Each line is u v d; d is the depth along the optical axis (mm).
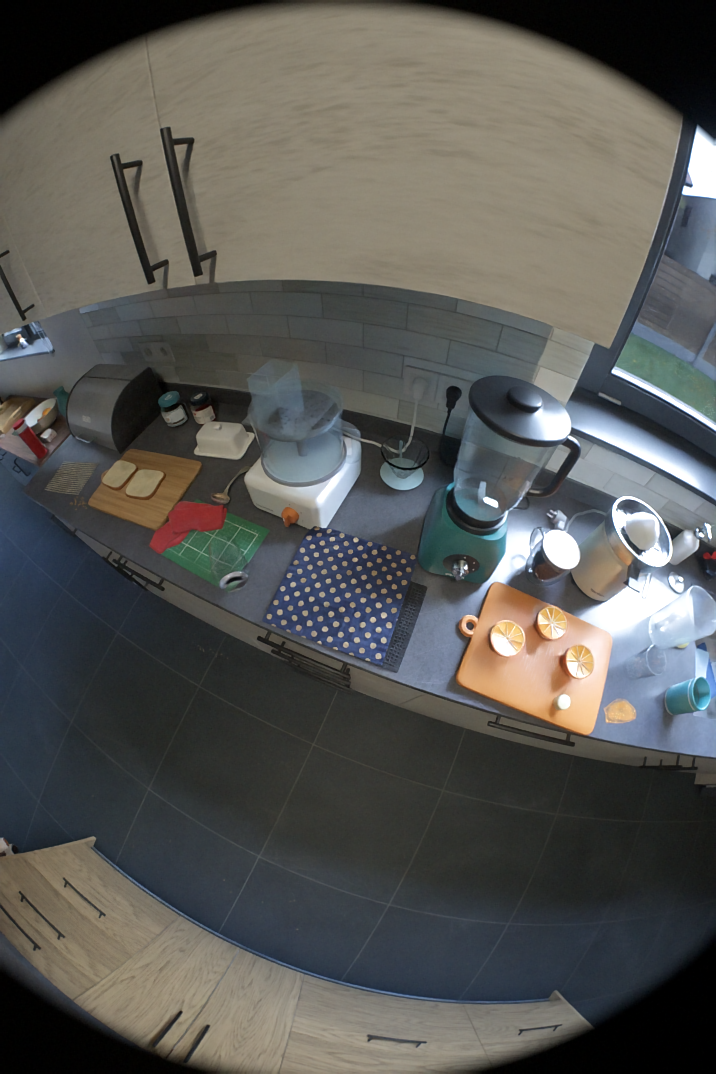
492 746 1245
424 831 1070
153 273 346
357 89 109
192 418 1019
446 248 233
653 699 507
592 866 831
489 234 205
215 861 993
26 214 233
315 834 1084
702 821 751
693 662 529
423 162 164
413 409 813
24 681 1381
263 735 1321
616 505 557
